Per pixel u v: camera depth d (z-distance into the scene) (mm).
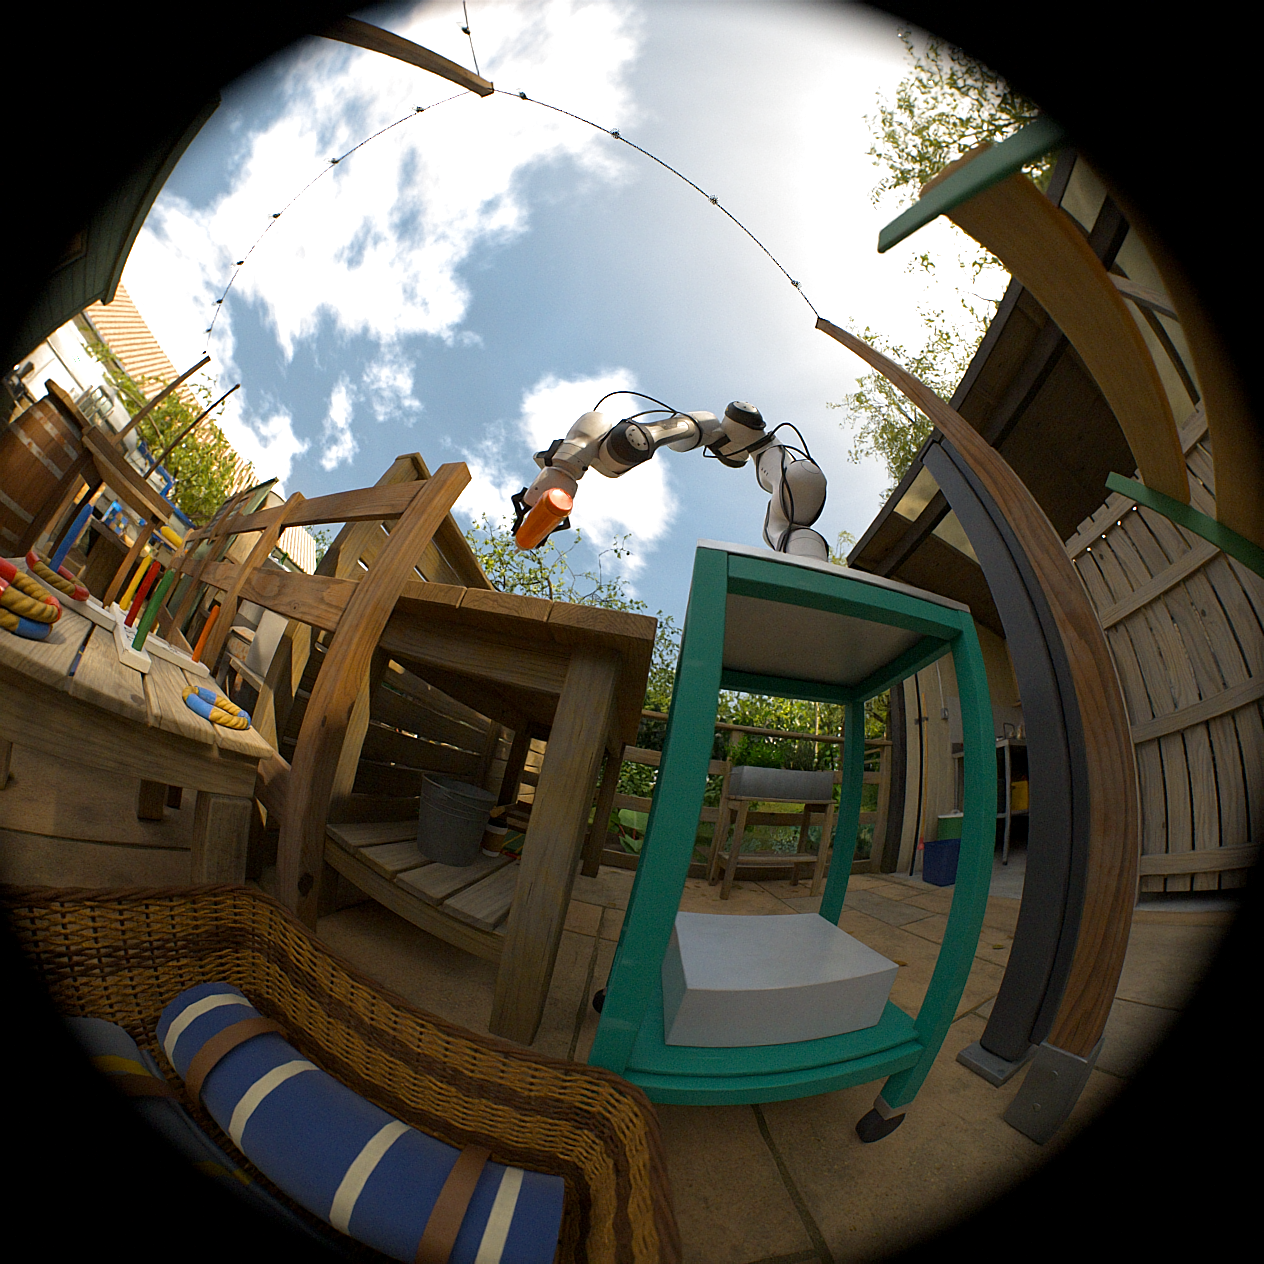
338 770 447
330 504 513
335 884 371
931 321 3497
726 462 825
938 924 467
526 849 395
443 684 873
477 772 1538
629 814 2831
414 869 415
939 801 1418
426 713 1075
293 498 542
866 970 164
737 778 1528
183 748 111
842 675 561
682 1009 181
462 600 527
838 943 249
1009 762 956
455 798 548
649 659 541
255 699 731
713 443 786
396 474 654
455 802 546
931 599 297
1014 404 507
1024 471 798
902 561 1952
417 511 426
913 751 1625
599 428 631
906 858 1287
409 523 415
